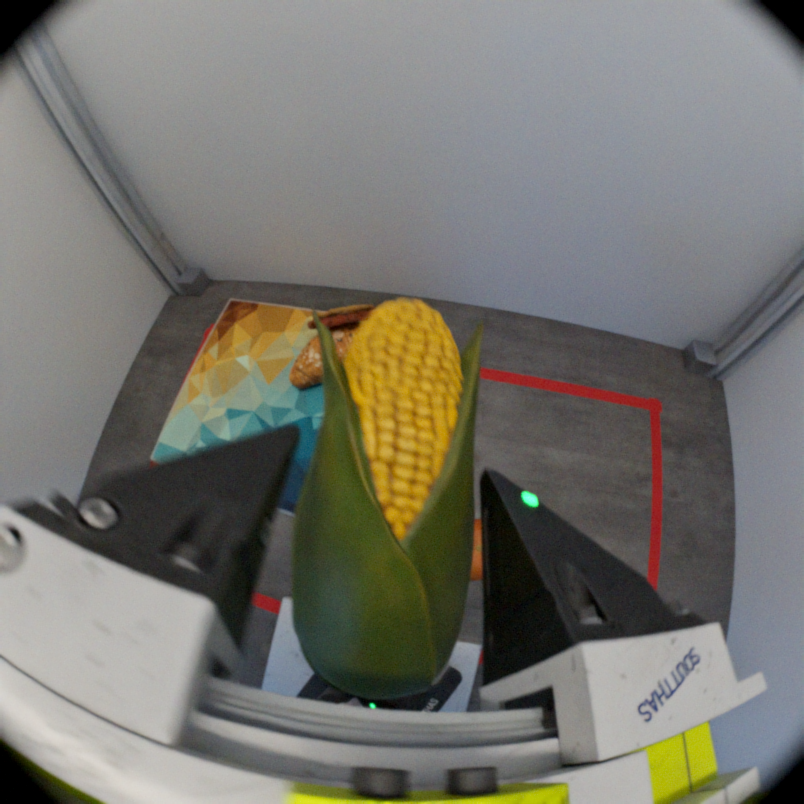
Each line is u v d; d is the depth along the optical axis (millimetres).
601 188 297
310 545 100
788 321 295
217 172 365
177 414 469
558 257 397
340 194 382
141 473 60
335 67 240
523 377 465
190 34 198
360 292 539
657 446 413
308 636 99
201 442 449
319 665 96
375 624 87
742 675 240
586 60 190
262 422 456
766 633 235
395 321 109
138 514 50
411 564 88
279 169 357
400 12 187
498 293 482
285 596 368
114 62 207
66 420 393
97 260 397
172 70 232
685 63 156
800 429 270
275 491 79
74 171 304
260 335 515
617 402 443
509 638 69
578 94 220
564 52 190
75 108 239
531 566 70
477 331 131
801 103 122
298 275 533
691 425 421
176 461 68
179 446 448
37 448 343
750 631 262
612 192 297
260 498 67
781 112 142
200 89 258
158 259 483
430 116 276
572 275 416
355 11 188
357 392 102
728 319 382
